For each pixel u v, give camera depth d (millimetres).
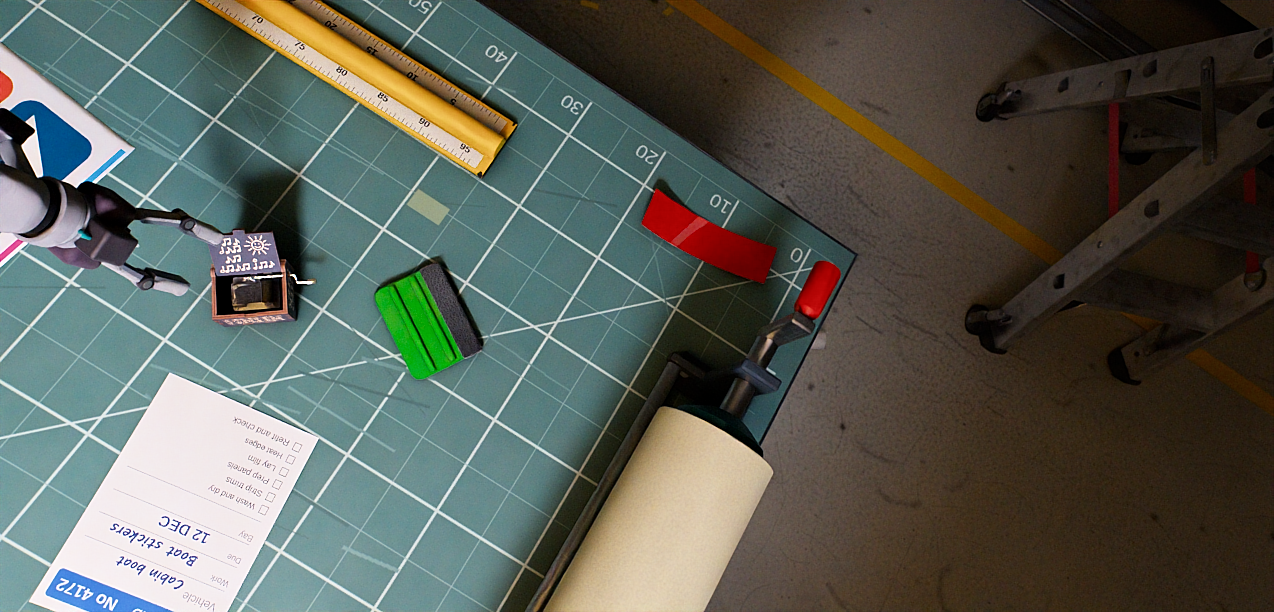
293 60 779
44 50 736
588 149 833
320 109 780
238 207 741
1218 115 1822
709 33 1949
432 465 726
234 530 677
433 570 706
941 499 1799
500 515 729
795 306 647
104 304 697
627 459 730
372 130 786
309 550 688
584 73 852
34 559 643
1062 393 1934
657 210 818
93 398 678
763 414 807
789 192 1895
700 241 835
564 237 804
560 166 821
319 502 698
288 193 754
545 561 728
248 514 683
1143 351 1879
